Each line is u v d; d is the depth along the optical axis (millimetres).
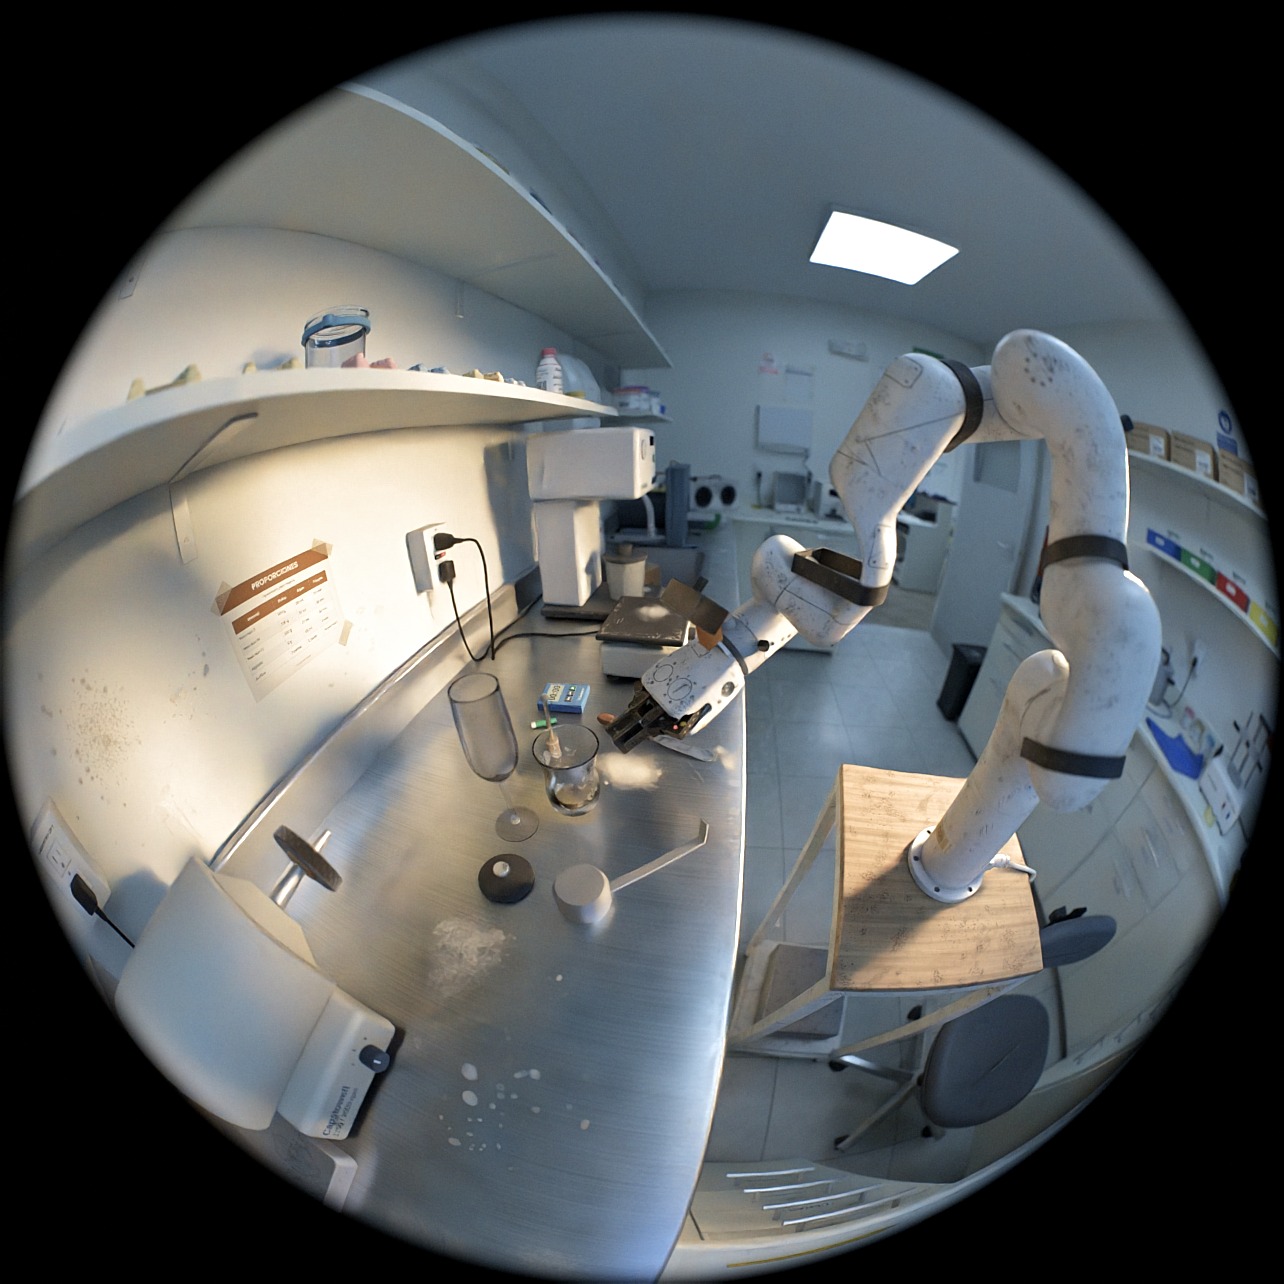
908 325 1742
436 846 429
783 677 2382
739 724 645
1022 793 256
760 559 436
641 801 510
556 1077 202
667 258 1493
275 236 137
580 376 1047
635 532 1637
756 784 1648
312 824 409
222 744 297
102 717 119
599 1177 103
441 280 503
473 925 341
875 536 325
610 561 966
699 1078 202
